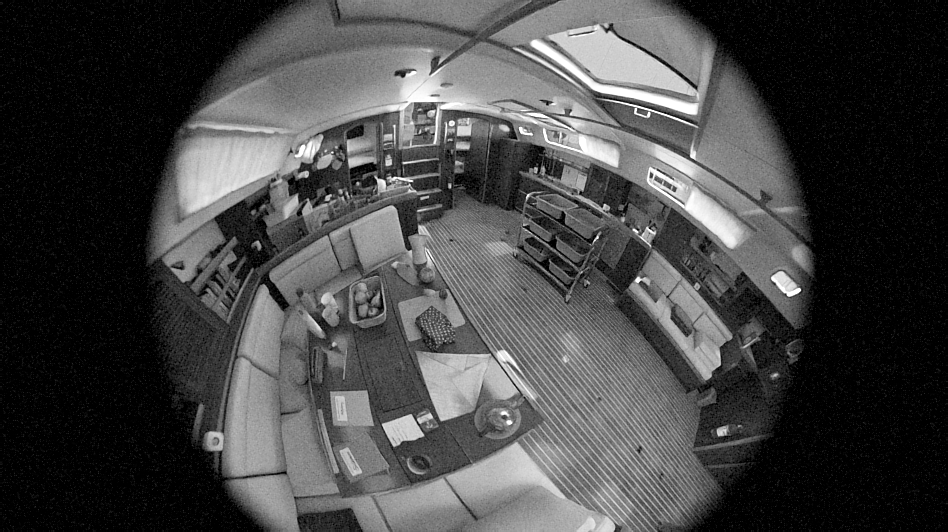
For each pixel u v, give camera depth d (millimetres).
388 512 247
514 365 1473
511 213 3670
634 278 1853
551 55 316
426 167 2687
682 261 1366
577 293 2171
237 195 365
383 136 1981
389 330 845
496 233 3009
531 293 2116
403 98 1133
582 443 866
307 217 1073
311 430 412
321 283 1269
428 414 562
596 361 1475
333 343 702
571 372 1409
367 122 1661
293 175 1191
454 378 714
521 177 3268
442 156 2754
